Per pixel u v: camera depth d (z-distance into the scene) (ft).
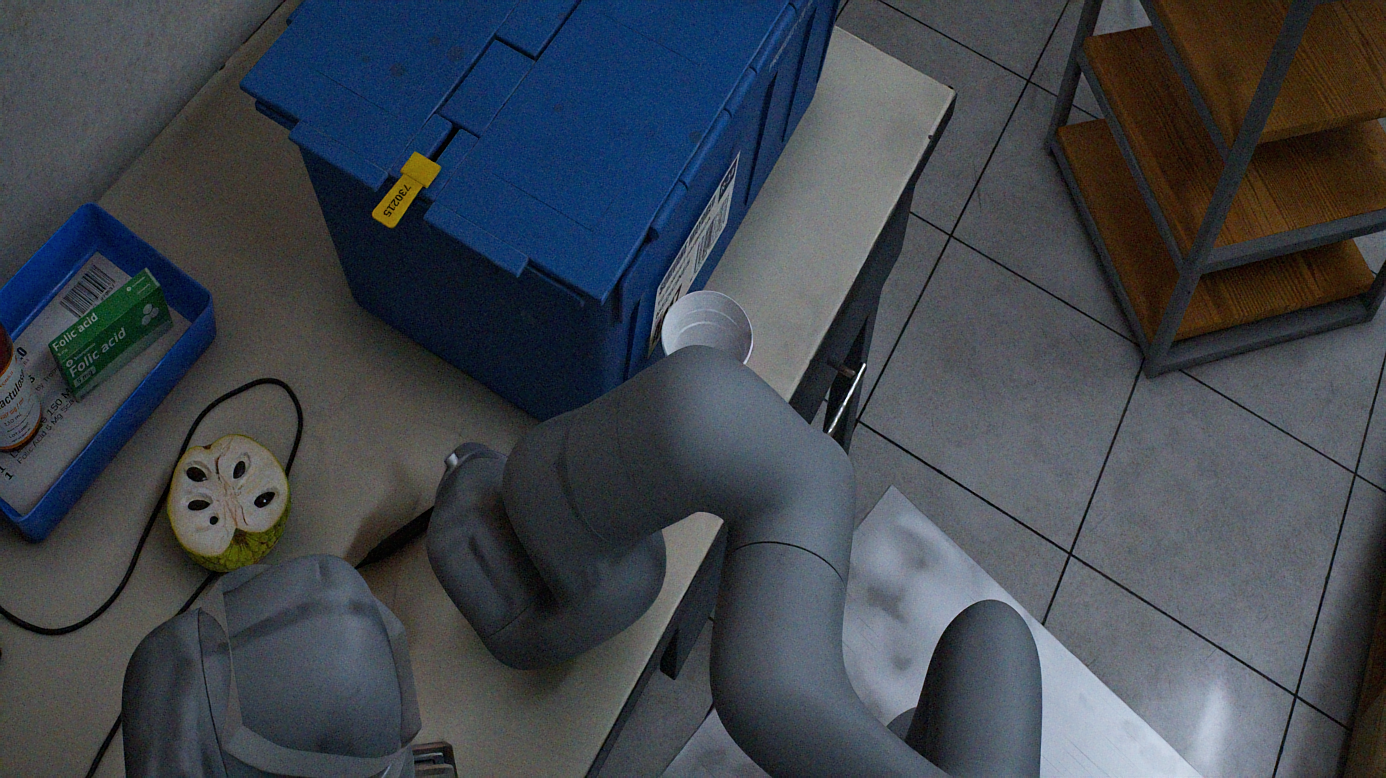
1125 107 7.962
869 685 4.054
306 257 4.360
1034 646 3.148
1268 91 6.539
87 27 4.157
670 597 3.857
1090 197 8.466
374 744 2.060
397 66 3.620
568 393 3.872
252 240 4.381
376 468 4.001
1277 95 6.582
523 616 3.153
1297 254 8.347
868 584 4.217
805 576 2.685
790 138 4.731
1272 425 7.972
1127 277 8.171
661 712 6.892
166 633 1.984
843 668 2.694
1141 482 7.726
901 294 8.276
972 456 7.744
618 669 3.742
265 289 4.290
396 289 4.035
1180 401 8.016
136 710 1.918
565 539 2.900
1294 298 8.174
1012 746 2.981
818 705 2.611
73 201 4.374
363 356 4.189
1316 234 7.573
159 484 3.930
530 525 2.937
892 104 4.841
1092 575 7.417
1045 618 7.274
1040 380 8.029
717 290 4.393
